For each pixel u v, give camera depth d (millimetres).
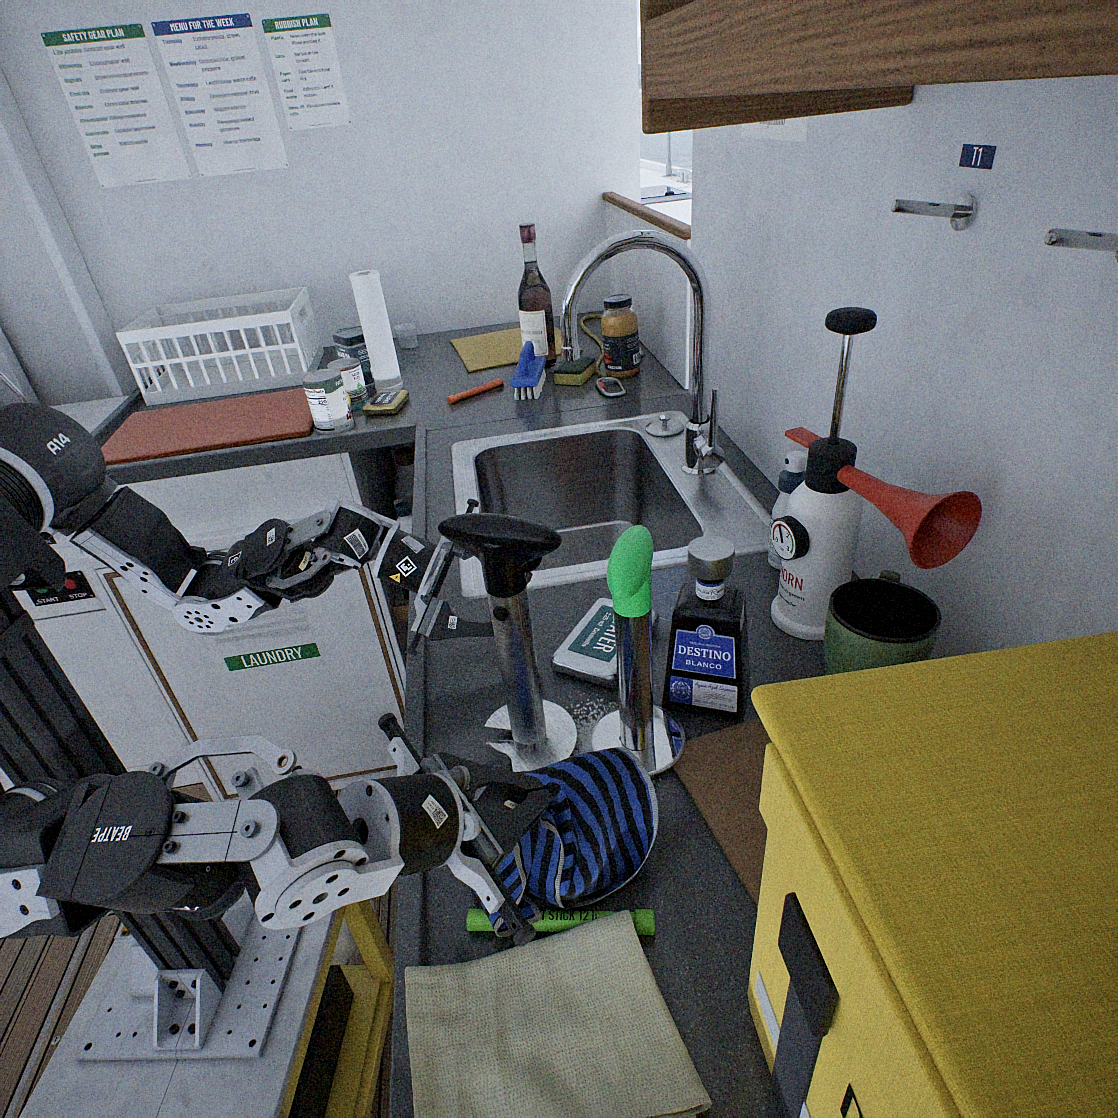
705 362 1009
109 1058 882
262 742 374
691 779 616
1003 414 569
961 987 226
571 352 970
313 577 764
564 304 938
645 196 3469
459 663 779
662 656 759
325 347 1926
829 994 289
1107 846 261
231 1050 873
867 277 726
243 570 749
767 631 777
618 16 1638
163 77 1573
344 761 1756
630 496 1336
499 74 1663
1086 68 193
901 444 714
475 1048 454
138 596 1422
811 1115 358
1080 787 283
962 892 252
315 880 334
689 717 682
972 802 281
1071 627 535
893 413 719
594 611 798
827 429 860
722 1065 439
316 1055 1073
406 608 1571
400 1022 463
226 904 395
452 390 1537
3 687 624
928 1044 217
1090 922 239
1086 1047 209
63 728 688
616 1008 467
